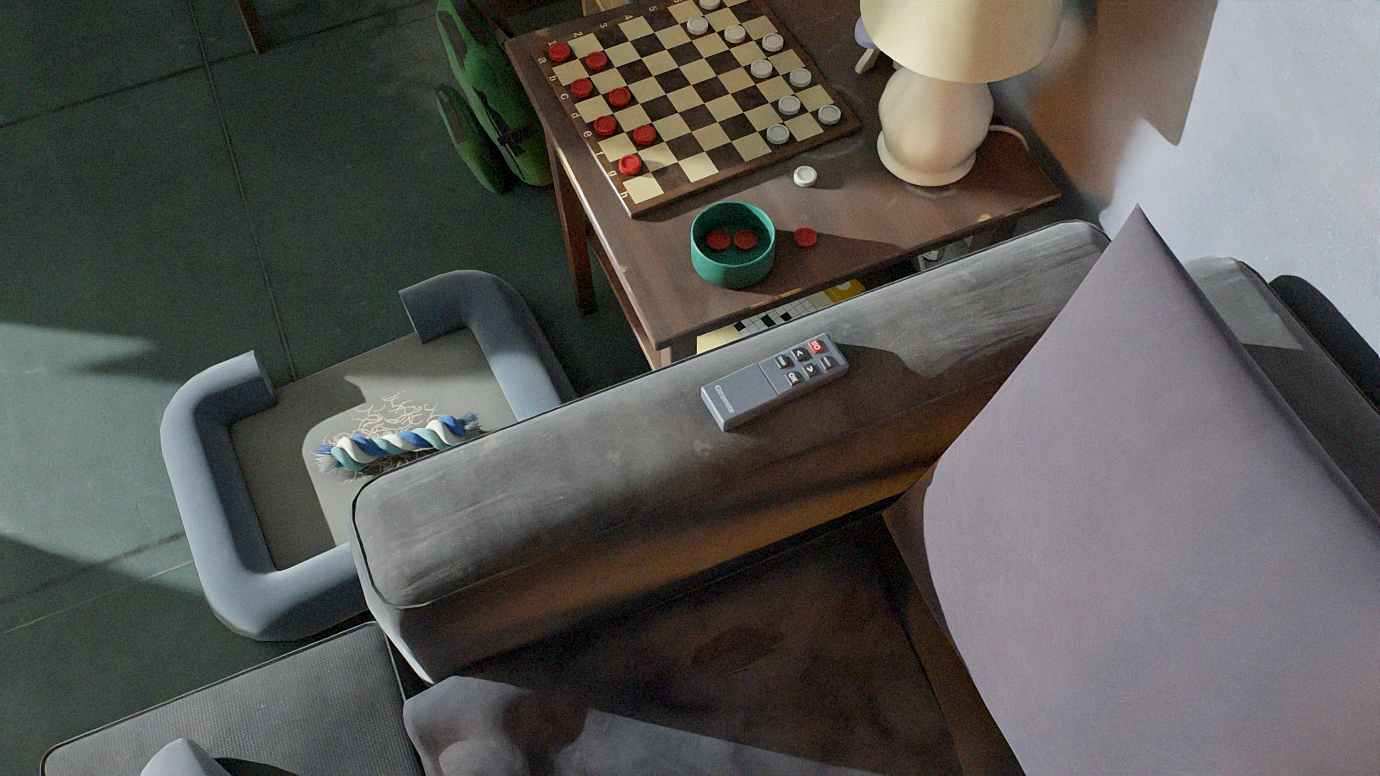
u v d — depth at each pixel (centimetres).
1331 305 96.4
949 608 102.2
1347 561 70.2
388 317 183.8
